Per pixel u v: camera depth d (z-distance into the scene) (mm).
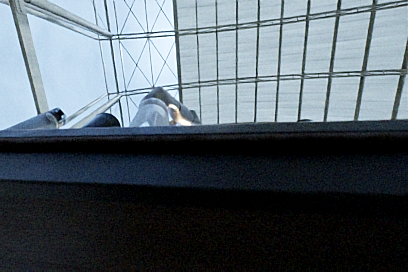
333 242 106
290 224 108
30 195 93
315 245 108
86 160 107
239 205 73
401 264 101
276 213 108
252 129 108
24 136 135
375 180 70
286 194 69
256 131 105
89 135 125
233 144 102
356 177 72
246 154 97
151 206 123
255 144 100
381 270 104
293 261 113
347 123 103
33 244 155
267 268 118
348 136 92
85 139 121
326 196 66
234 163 90
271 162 88
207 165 90
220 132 108
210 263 125
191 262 128
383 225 98
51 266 157
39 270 162
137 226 129
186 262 129
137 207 125
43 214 144
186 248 126
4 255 166
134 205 125
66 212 139
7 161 116
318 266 111
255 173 81
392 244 100
